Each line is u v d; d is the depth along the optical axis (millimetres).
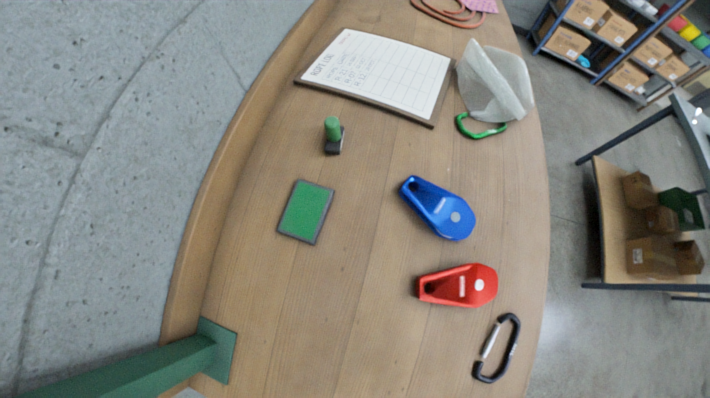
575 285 1053
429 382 258
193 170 265
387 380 262
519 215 327
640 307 943
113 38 107
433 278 282
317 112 390
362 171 354
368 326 287
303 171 356
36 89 67
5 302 60
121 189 159
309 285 305
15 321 64
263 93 350
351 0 527
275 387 258
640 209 983
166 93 185
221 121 296
